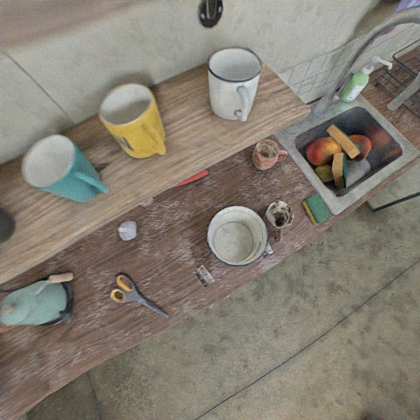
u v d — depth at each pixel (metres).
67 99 0.326
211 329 1.366
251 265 0.619
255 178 0.698
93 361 0.547
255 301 1.412
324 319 1.353
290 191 0.682
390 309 1.351
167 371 1.288
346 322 1.339
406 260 1.445
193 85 0.390
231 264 0.496
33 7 0.096
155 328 0.573
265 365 1.283
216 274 0.615
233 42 0.398
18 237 0.312
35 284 0.529
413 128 0.746
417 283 1.395
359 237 1.511
